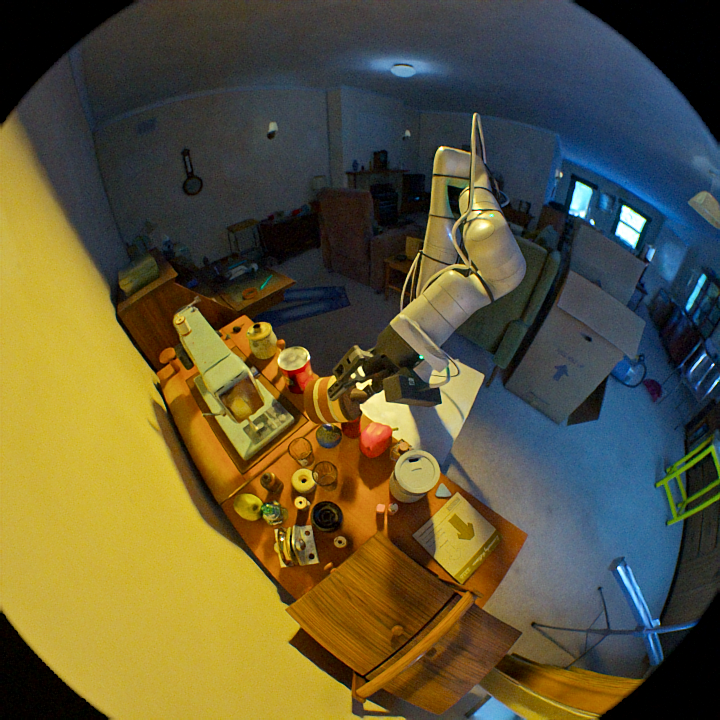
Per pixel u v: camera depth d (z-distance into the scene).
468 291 0.286
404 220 4.129
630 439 1.174
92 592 0.054
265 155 2.276
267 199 2.728
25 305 0.115
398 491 0.458
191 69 0.623
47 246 0.183
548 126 1.774
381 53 0.935
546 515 0.995
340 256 2.404
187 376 0.765
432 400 0.345
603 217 3.890
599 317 0.796
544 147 2.246
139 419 0.417
